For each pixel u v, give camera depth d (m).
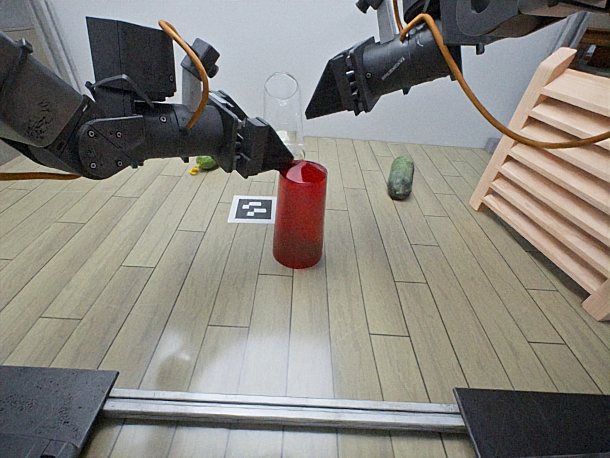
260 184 0.657
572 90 0.438
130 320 0.375
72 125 0.227
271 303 0.409
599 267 0.414
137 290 0.412
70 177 0.262
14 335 0.349
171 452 0.272
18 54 0.184
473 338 0.387
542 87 0.475
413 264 0.488
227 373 0.331
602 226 0.413
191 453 0.273
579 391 0.341
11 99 0.186
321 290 0.433
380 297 0.430
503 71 0.778
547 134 0.481
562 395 0.310
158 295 0.407
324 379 0.333
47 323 0.364
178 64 0.782
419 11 0.328
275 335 0.372
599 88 0.413
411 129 0.880
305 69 0.784
